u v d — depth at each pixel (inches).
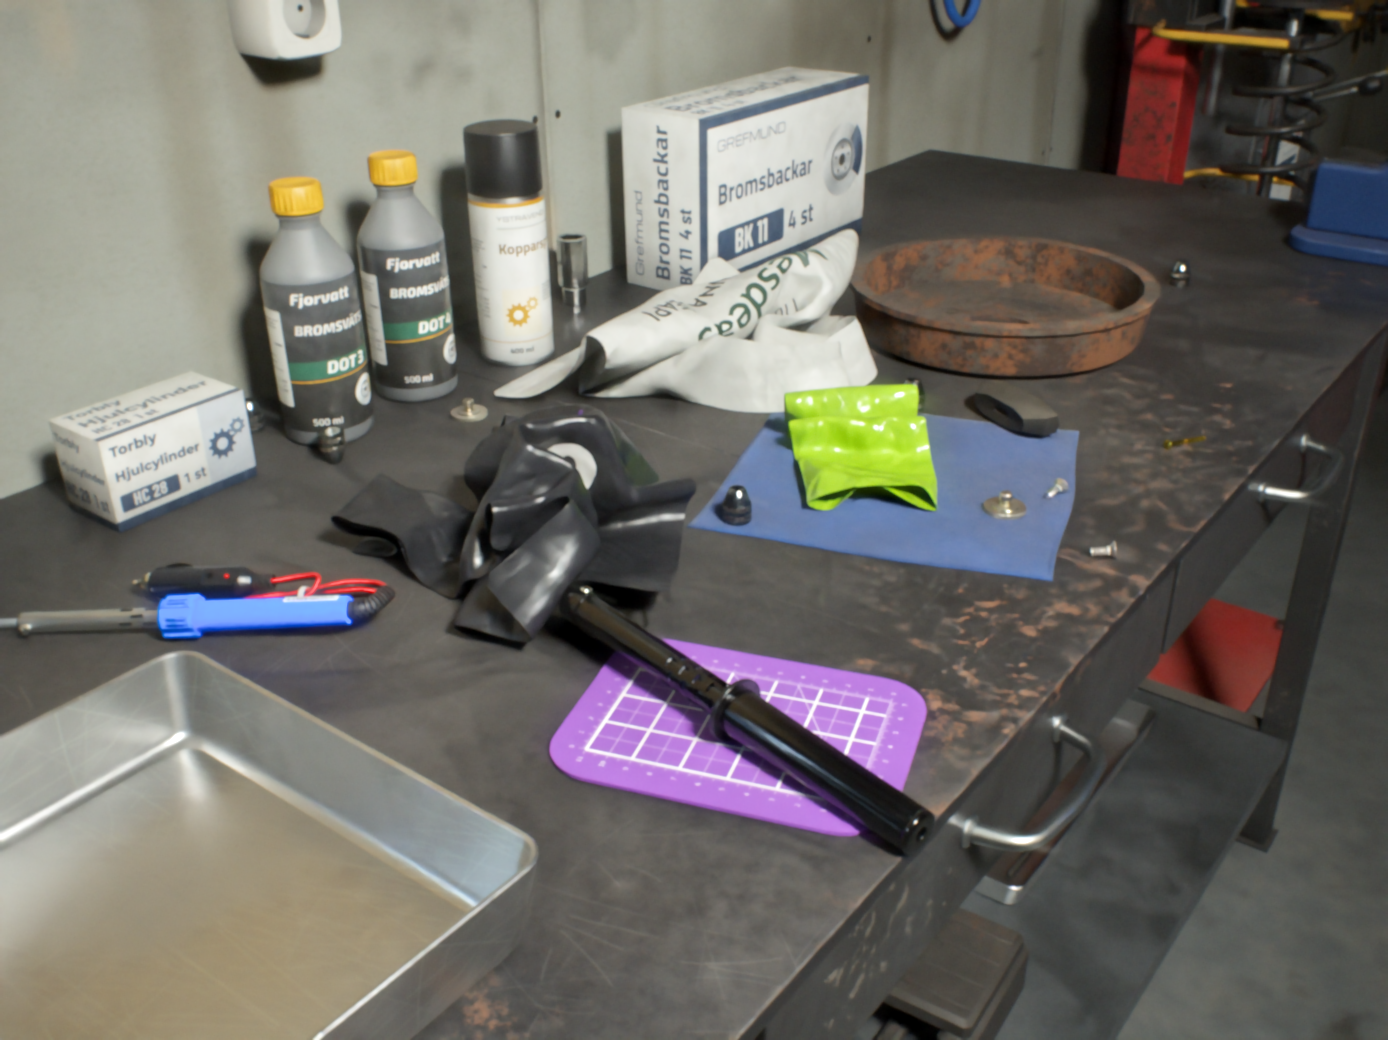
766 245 54.26
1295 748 84.11
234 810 25.45
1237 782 69.60
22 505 37.24
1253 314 50.18
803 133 54.15
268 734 25.99
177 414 36.10
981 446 39.97
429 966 20.10
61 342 37.93
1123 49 92.93
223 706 26.75
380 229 40.98
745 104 51.50
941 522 35.73
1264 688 89.86
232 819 25.23
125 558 34.51
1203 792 68.92
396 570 33.81
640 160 51.55
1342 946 69.47
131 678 26.40
